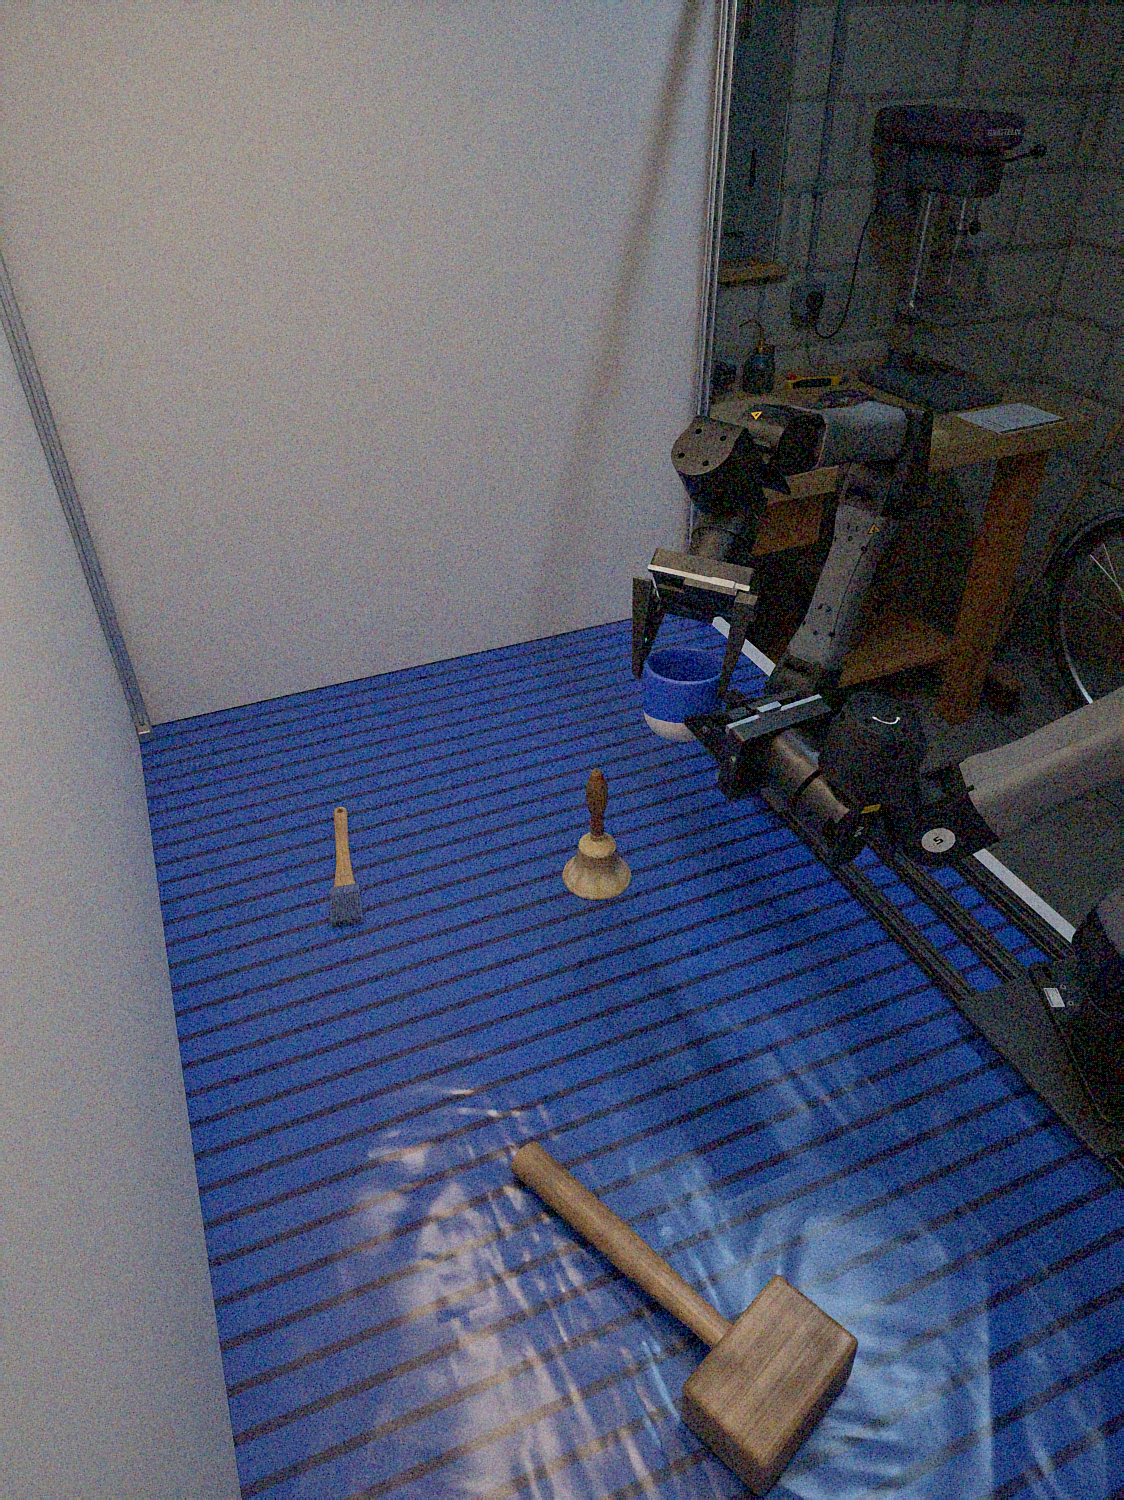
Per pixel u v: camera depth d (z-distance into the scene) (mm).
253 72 1058
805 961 1066
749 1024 1001
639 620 946
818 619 1200
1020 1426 709
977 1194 852
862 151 2386
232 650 1425
